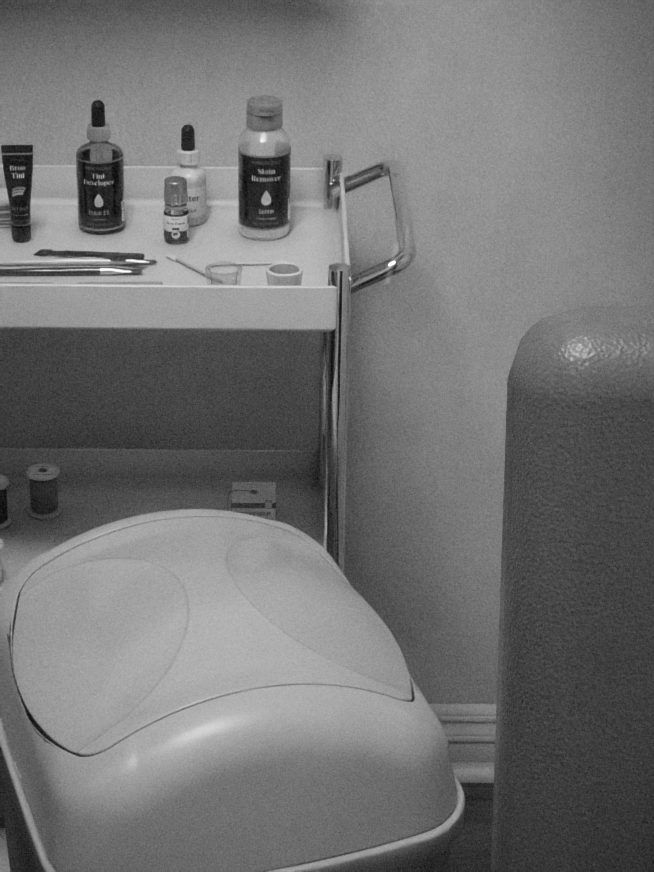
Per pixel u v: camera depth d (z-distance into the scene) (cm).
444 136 219.4
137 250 202.5
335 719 151.9
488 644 247.1
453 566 242.3
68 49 214.6
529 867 101.3
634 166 221.2
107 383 231.3
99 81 216.2
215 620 158.7
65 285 184.3
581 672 98.1
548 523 96.8
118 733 151.3
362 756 152.4
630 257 225.7
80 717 155.1
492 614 245.2
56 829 151.2
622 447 95.4
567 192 222.3
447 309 228.1
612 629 97.5
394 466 236.4
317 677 154.7
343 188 207.7
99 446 234.7
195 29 213.9
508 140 219.7
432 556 241.7
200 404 232.6
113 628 161.0
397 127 218.9
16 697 163.4
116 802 148.2
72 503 223.8
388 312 228.1
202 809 149.3
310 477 228.4
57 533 217.9
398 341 229.6
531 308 228.2
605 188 222.2
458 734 251.4
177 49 214.8
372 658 161.8
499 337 229.6
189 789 148.7
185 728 149.6
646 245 225.1
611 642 97.7
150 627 159.4
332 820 152.7
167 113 217.8
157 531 173.0
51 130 218.4
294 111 217.9
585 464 95.7
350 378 231.5
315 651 157.8
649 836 100.1
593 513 96.1
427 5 213.2
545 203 222.8
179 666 155.0
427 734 155.6
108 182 203.5
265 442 234.8
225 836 150.3
